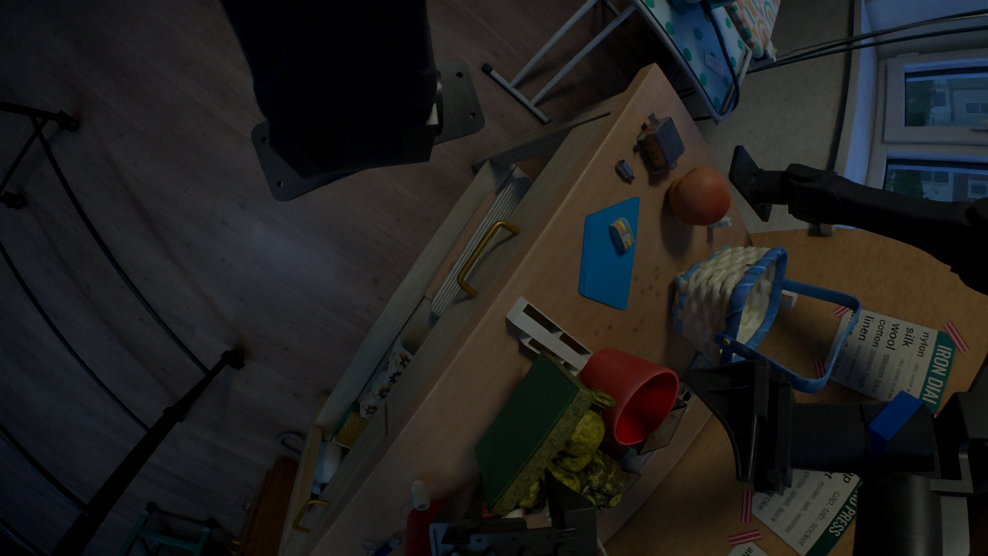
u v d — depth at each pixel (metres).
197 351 0.891
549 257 0.318
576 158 0.397
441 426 0.320
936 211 0.147
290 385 1.058
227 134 0.796
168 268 0.799
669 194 0.348
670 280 0.400
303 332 1.041
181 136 0.729
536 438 0.201
